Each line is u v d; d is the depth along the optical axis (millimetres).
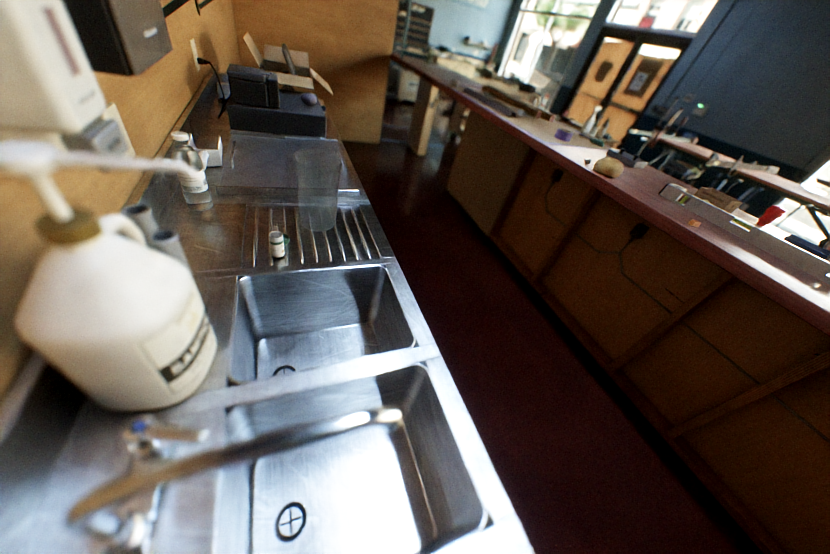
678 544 1238
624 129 5808
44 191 276
